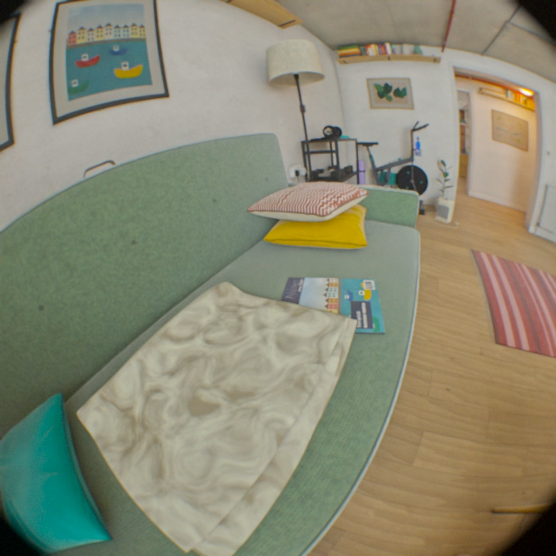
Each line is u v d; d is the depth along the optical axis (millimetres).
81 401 348
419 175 1959
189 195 687
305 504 183
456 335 768
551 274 714
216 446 268
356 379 365
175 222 664
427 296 1038
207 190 744
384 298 536
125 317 557
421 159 2036
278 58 813
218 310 564
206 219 767
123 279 543
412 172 1957
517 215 1757
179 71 618
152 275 624
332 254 764
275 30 913
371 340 435
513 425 274
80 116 394
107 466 213
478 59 637
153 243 612
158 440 272
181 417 318
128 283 558
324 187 751
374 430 275
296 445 262
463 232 1568
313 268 708
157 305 650
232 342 469
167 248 656
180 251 699
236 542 116
